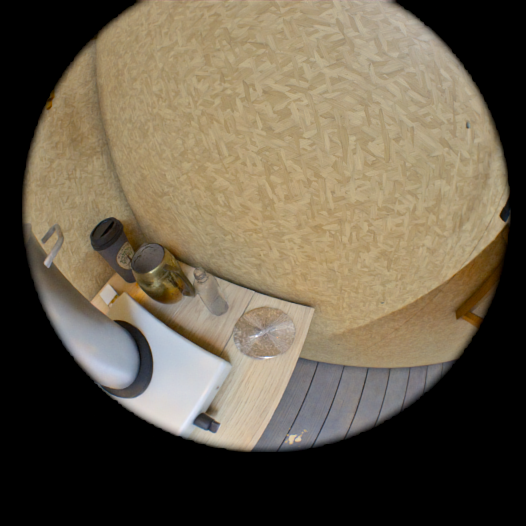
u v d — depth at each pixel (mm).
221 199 259
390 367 519
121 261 316
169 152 247
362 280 246
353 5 71
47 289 64
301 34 109
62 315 70
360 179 170
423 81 89
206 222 303
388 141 137
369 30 83
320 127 158
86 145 257
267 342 260
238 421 137
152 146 254
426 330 265
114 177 356
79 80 170
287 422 394
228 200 255
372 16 72
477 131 78
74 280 246
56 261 201
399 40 76
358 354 461
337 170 175
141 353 174
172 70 167
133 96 209
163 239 423
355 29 88
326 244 233
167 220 358
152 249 328
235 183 233
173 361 182
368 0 61
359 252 220
